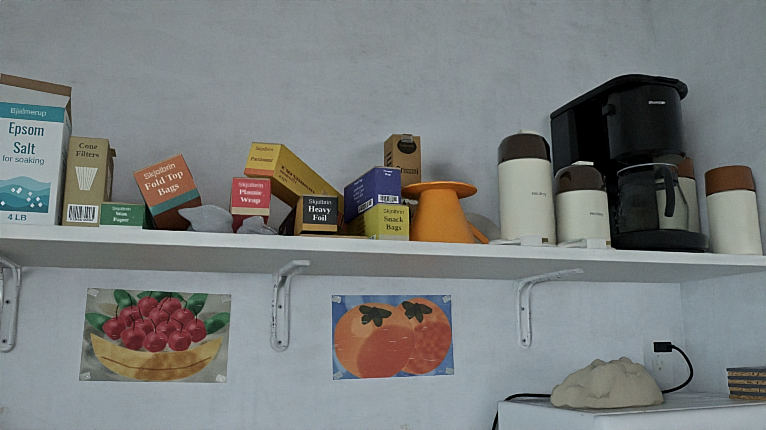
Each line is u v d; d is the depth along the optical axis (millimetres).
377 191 999
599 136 1330
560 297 1363
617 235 1165
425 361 1244
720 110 1377
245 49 1257
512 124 1409
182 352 1115
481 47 1423
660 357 1404
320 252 933
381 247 946
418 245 964
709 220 1257
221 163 1201
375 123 1311
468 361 1273
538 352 1323
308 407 1163
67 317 1072
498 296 1320
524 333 1317
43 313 1061
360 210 1054
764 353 1238
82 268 1093
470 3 1437
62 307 1072
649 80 1197
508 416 1203
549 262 1069
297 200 1034
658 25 1573
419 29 1384
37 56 1136
